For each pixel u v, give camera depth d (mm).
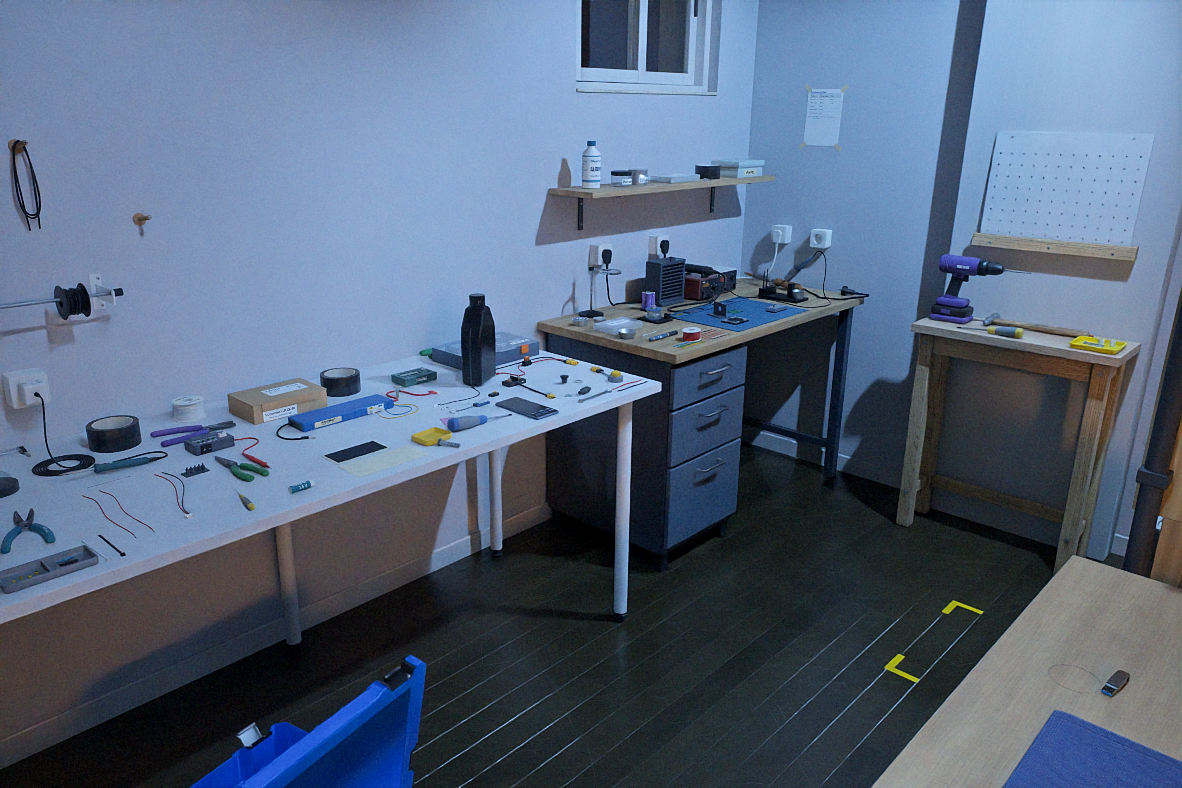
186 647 2297
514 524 3105
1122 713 1070
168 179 2013
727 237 3703
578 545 3044
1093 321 2842
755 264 3771
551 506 3162
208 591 2307
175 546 1484
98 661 2139
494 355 2393
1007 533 3170
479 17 2540
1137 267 2729
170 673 2273
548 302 2999
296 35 2159
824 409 3693
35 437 1930
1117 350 2613
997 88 2888
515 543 3055
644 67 3174
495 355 2399
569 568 2892
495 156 2692
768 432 3913
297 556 2482
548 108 2809
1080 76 2725
